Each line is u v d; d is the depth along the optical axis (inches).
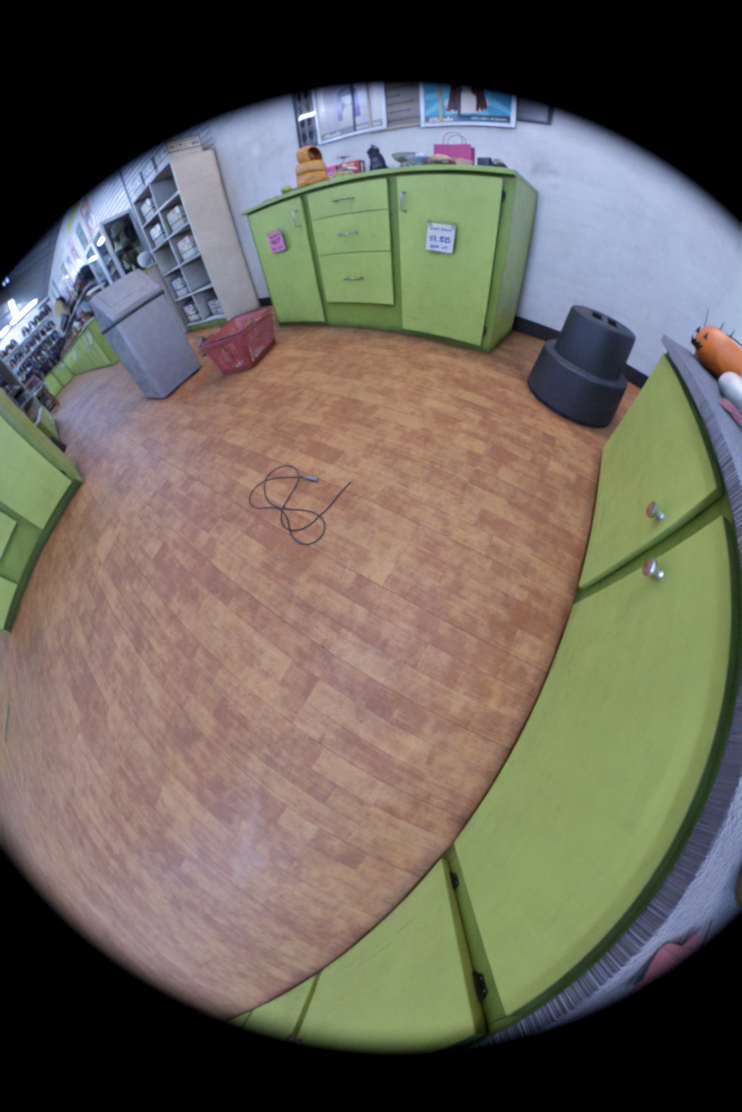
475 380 37.70
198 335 64.32
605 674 12.90
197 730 20.34
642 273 19.28
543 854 7.65
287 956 8.85
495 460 30.77
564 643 20.51
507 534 27.00
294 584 25.82
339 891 14.18
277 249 31.01
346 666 22.86
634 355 35.47
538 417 34.12
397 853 16.12
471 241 22.80
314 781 18.98
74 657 22.48
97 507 33.09
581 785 9.18
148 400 46.66
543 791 11.49
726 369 8.78
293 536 27.81
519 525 27.35
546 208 17.87
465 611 24.29
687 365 10.53
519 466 30.40
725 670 5.00
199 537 28.49
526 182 11.63
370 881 14.79
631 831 4.81
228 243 38.35
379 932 10.35
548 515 27.74
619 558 17.20
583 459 31.00
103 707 20.24
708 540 8.06
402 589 25.27
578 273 27.69
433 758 19.65
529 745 16.46
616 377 26.71
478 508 28.24
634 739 7.95
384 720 21.05
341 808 18.00
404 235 25.11
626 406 36.96
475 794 18.14
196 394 42.75
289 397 37.79
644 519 15.12
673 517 11.57
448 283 31.58
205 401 40.81
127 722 19.90
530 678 21.72
